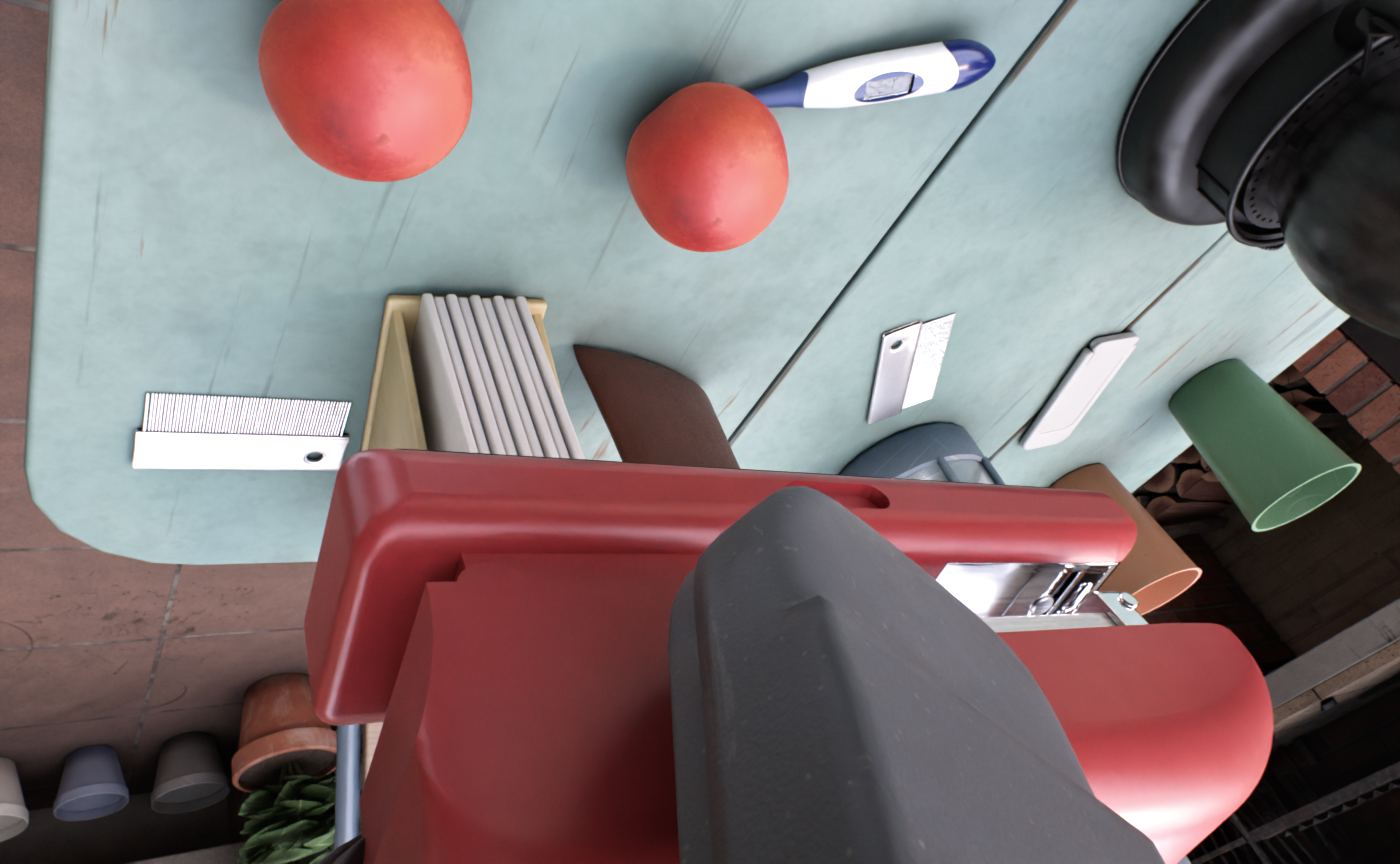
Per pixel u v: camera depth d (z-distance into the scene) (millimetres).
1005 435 641
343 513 86
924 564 116
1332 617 2769
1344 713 2609
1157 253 528
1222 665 113
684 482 103
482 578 82
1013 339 546
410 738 72
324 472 427
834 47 342
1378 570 2680
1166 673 107
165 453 379
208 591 1694
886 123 380
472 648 73
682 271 406
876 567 70
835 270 441
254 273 332
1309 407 2422
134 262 312
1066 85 399
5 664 1651
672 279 408
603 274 391
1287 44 380
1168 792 95
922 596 74
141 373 348
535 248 367
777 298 442
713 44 324
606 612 82
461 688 69
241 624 1812
